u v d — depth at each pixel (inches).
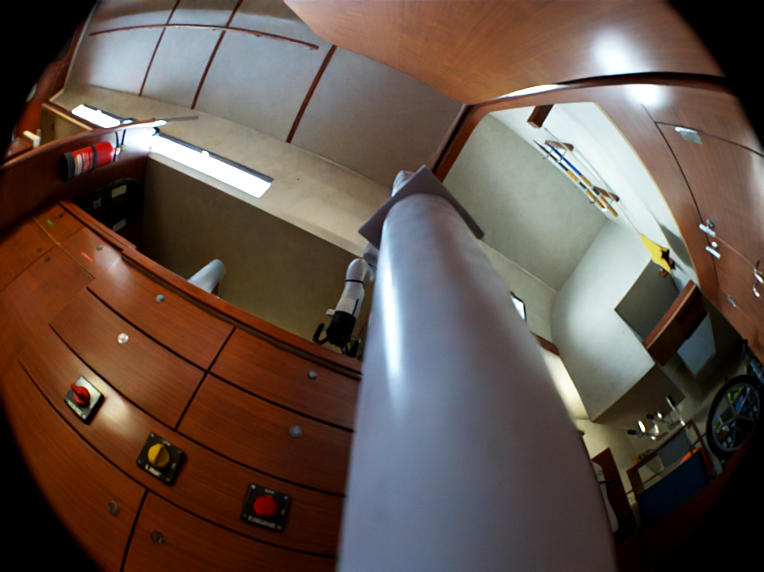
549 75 15.04
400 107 52.28
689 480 14.81
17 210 9.83
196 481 10.95
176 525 7.86
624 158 23.04
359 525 2.72
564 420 3.22
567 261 66.52
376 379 4.99
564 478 2.28
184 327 19.02
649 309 49.20
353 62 46.92
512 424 3.04
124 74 38.90
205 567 6.69
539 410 3.24
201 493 10.53
